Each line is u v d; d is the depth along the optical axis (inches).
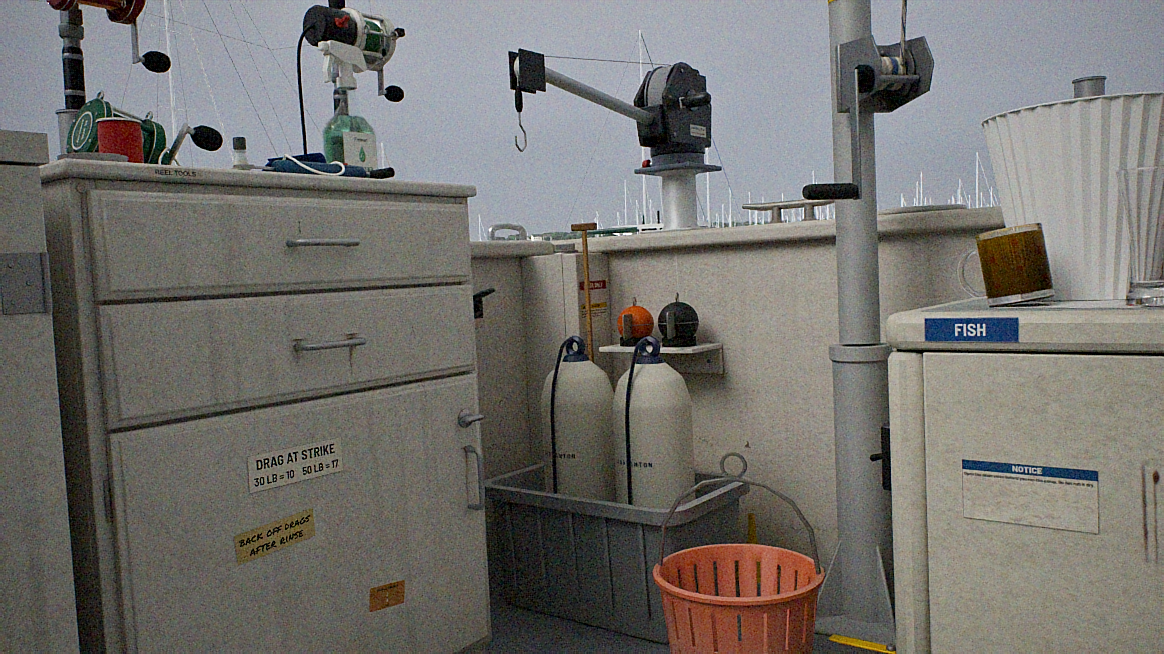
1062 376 41.25
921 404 45.59
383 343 53.26
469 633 58.83
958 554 44.72
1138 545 39.89
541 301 88.96
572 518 68.68
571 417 72.93
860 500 66.01
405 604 54.54
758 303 80.27
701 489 74.18
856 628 65.46
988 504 43.63
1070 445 41.26
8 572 34.55
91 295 40.95
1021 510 42.73
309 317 49.21
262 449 46.92
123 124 46.56
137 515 41.78
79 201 40.55
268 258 47.23
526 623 70.44
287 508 48.09
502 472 88.13
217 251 44.96
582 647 65.43
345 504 51.07
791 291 78.24
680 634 55.01
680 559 60.99
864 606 66.44
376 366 52.84
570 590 69.98
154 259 42.45
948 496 44.81
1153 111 44.69
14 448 34.73
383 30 73.09
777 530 80.81
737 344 81.88
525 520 71.93
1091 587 41.17
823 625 66.29
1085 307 42.41
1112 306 42.05
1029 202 48.63
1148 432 39.33
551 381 74.29
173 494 43.14
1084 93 65.34
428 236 56.10
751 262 80.39
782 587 60.46
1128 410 39.74
